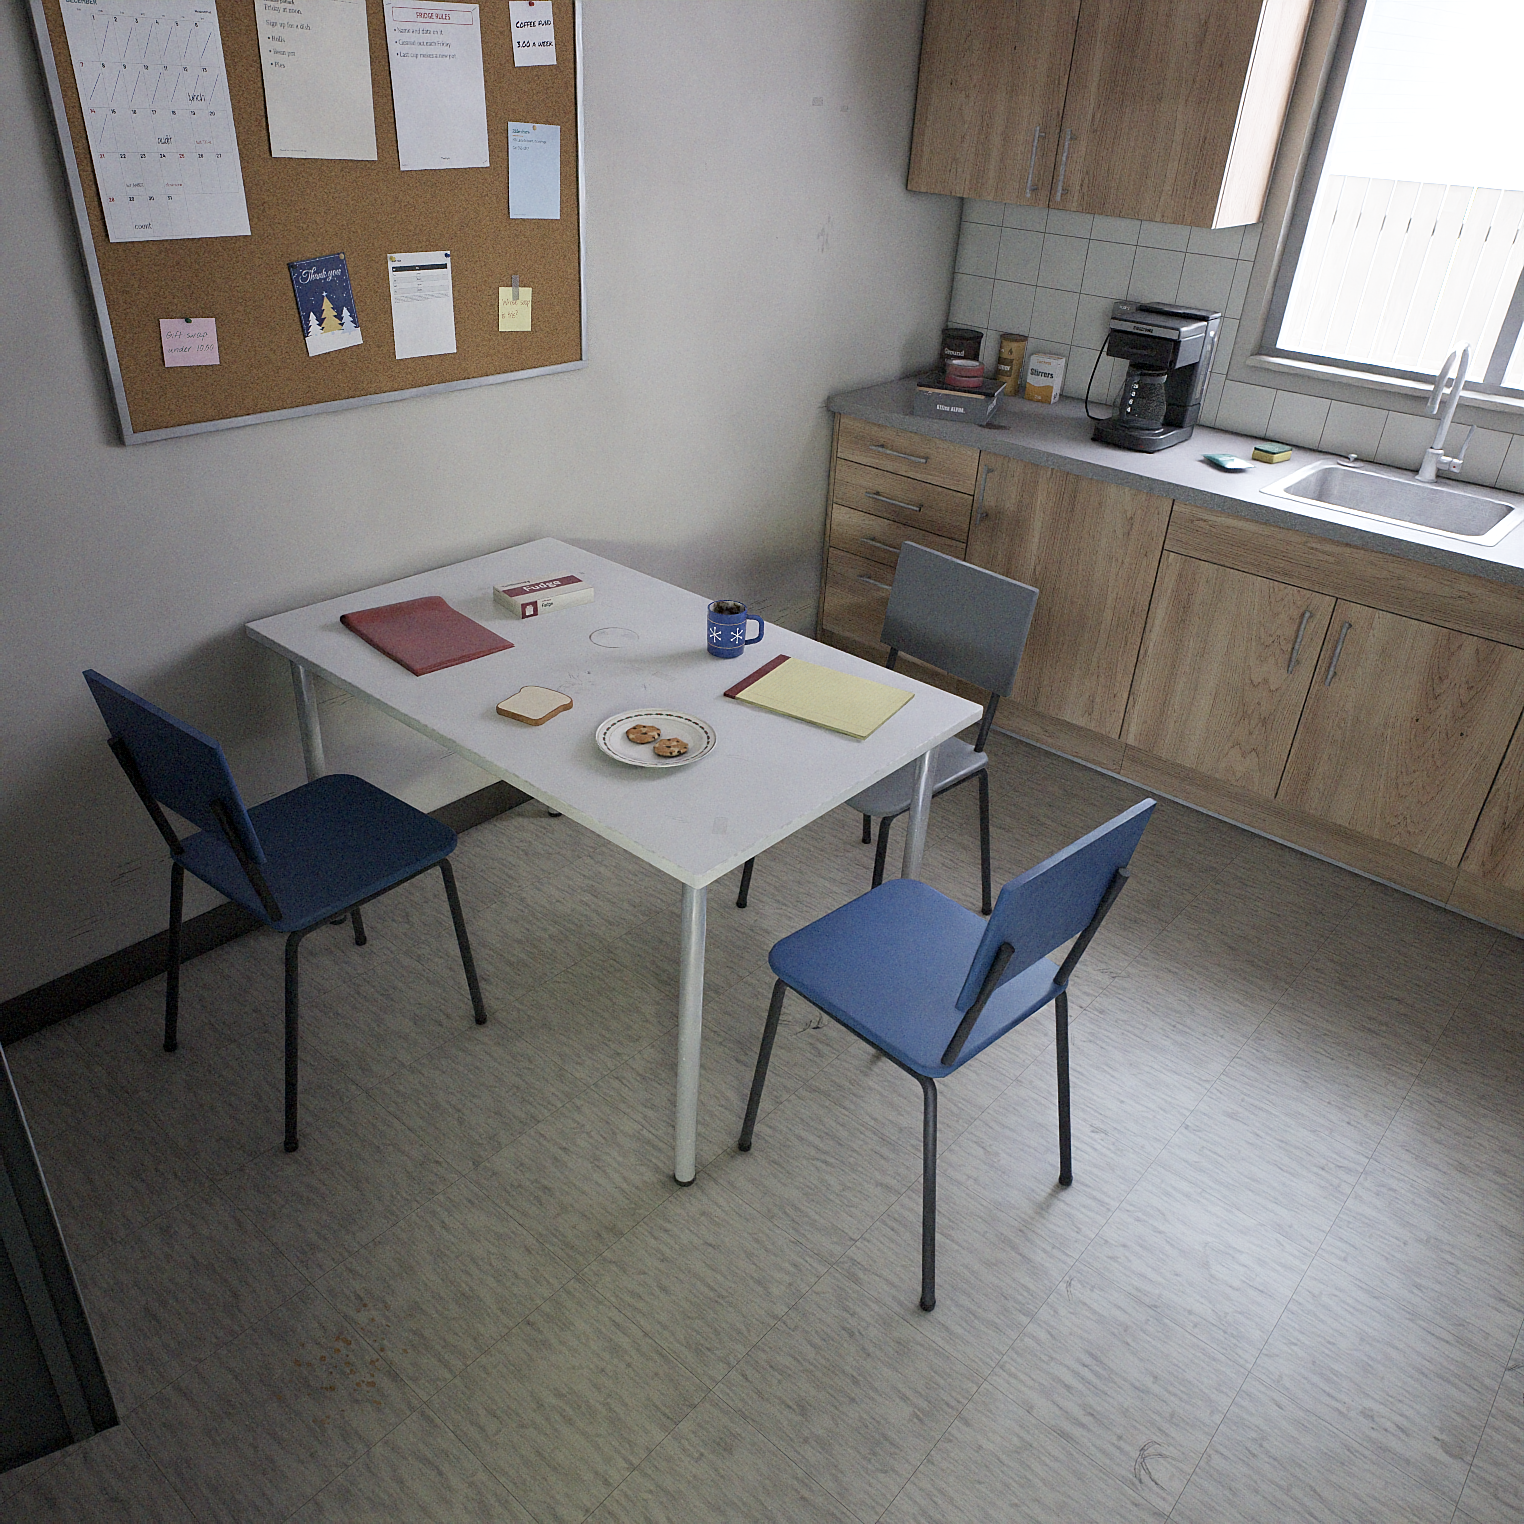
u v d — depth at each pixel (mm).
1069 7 3191
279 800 2462
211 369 2286
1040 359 3761
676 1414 1886
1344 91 3208
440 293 2589
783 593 3929
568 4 2578
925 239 3825
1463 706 2913
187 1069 2445
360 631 2480
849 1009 2013
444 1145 2312
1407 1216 2298
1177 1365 2006
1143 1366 2000
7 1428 1622
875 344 3824
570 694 2310
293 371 2407
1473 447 3228
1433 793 3026
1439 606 2870
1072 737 3713
